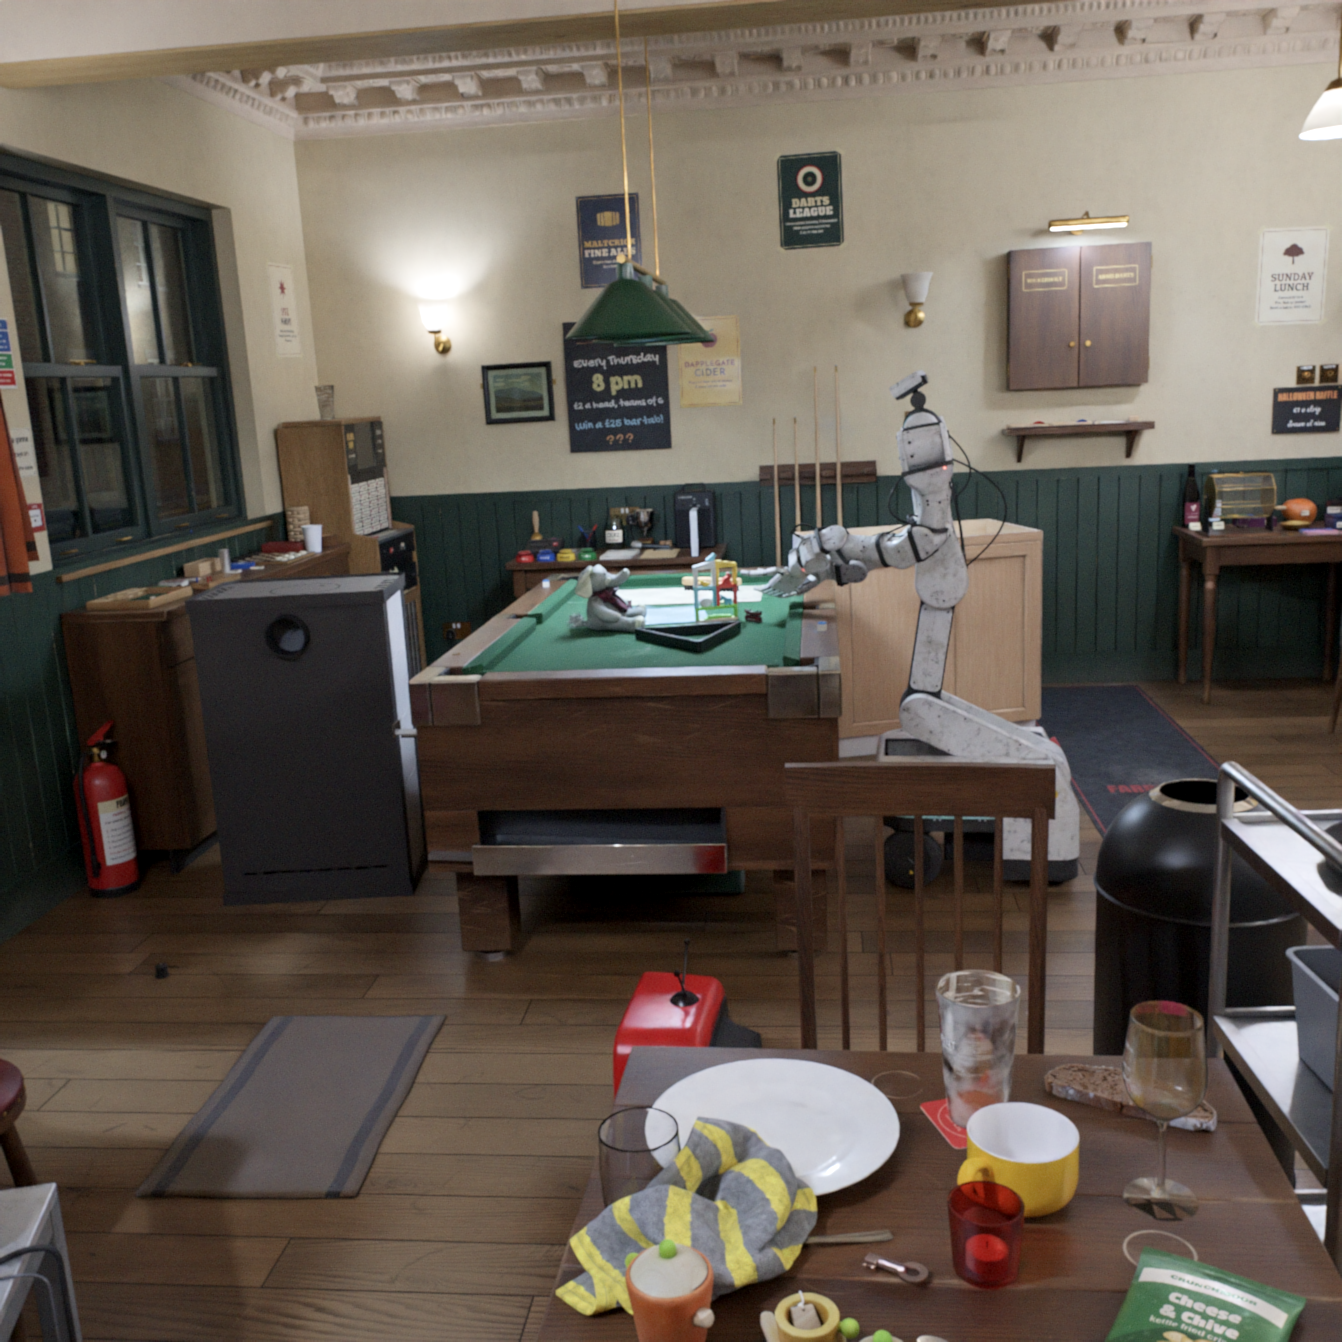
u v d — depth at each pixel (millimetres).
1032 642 5362
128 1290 2353
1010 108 5937
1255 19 5708
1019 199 6015
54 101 4328
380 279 6408
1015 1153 1342
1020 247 6059
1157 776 4932
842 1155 1365
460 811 3437
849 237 6131
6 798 3982
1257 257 5959
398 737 4085
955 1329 1126
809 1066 1525
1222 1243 1217
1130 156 5926
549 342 6385
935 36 5709
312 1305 2289
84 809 4169
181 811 4388
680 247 6223
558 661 3720
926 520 3728
